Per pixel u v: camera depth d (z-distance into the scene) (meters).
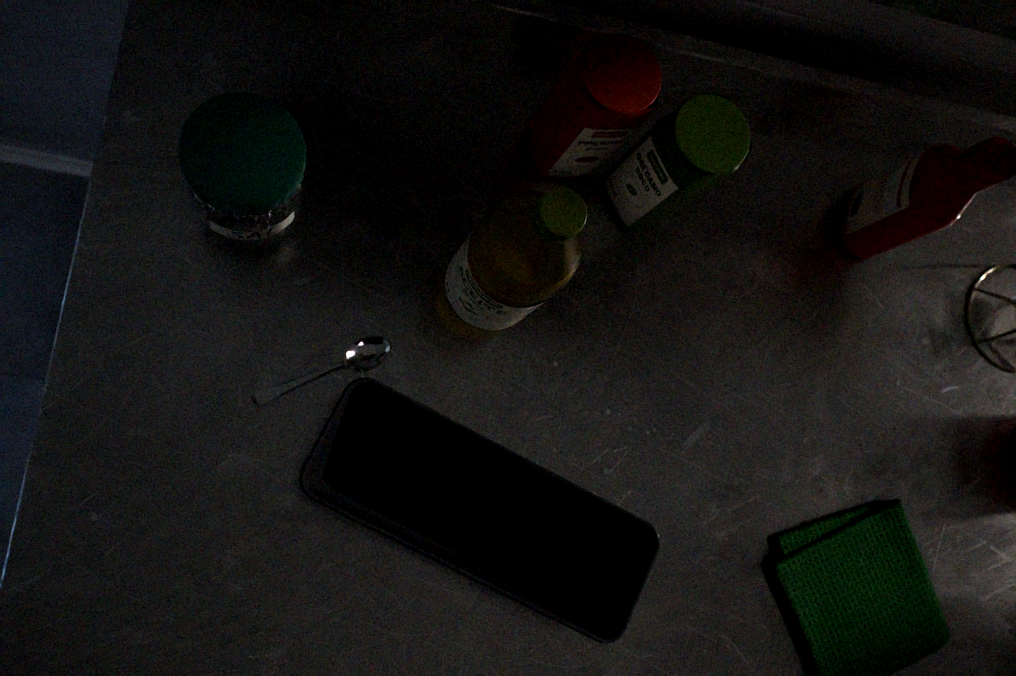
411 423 0.827
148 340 0.806
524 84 0.933
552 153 0.870
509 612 0.842
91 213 0.812
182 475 0.795
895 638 0.916
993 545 0.974
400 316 0.863
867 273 0.992
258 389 0.822
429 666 0.817
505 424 0.870
